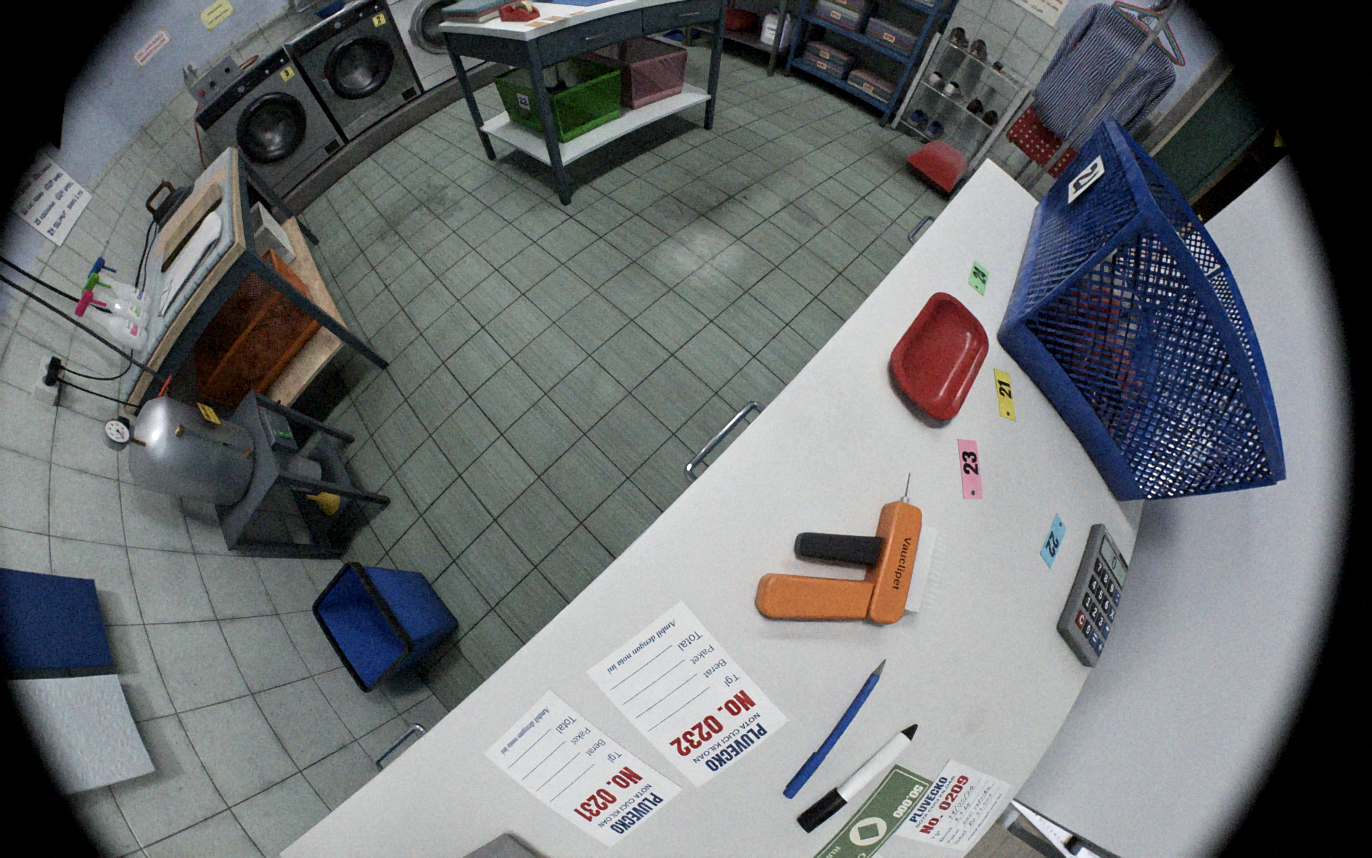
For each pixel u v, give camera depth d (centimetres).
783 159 158.2
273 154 116.0
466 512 113.5
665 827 22.5
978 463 30.4
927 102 159.2
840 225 146.2
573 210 145.7
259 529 78.1
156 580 35.0
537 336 129.4
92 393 27.6
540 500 114.9
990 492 29.8
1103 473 29.5
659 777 23.8
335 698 63.8
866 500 29.7
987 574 27.8
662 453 118.9
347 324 132.5
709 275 136.3
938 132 160.3
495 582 108.3
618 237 141.2
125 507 33.5
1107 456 27.9
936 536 28.8
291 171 135.8
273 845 21.7
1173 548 22.7
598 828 22.2
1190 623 14.9
